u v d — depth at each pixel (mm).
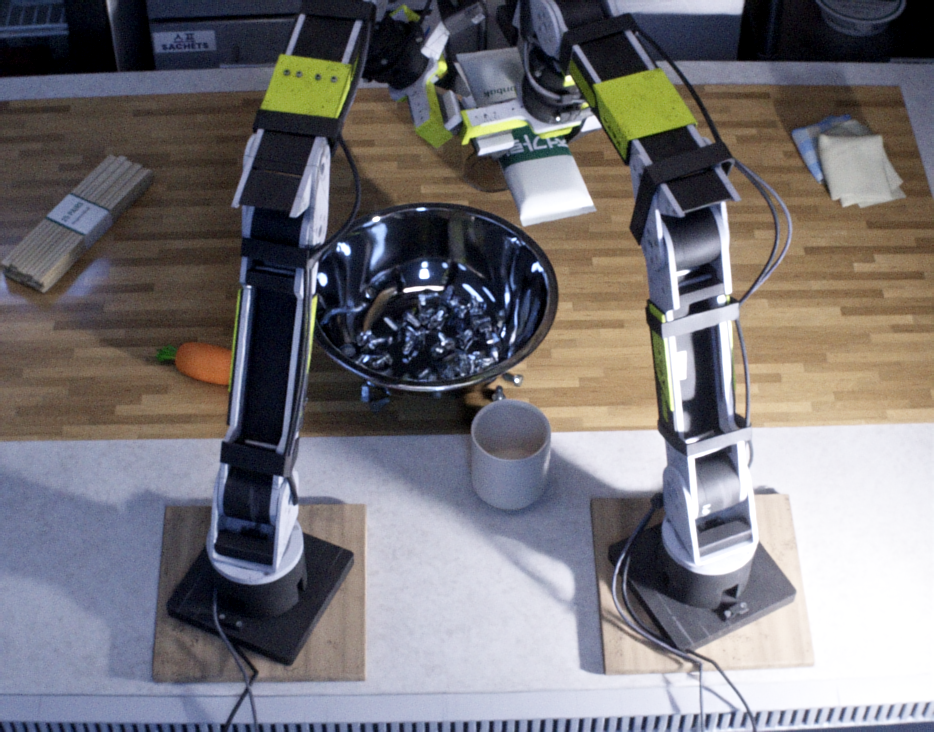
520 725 1789
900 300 2138
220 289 2145
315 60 1692
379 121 2338
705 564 1777
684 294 1648
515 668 1811
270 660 1800
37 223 2218
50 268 2132
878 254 2188
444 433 2005
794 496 1950
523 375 2060
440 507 1941
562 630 1840
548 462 1911
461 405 2031
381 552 1903
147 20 2898
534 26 1761
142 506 1939
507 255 2097
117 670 1804
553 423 2015
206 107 2357
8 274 2147
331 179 2267
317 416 2020
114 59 2572
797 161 2294
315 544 1874
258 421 1771
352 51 1696
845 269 2171
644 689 1798
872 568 1888
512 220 2221
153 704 1782
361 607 1842
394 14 1931
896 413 2025
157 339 2093
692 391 1752
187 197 2247
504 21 1879
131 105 2361
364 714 1778
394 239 2117
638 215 1647
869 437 2003
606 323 2112
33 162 2291
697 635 1803
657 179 1592
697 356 1738
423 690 1794
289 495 1769
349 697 1791
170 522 1909
